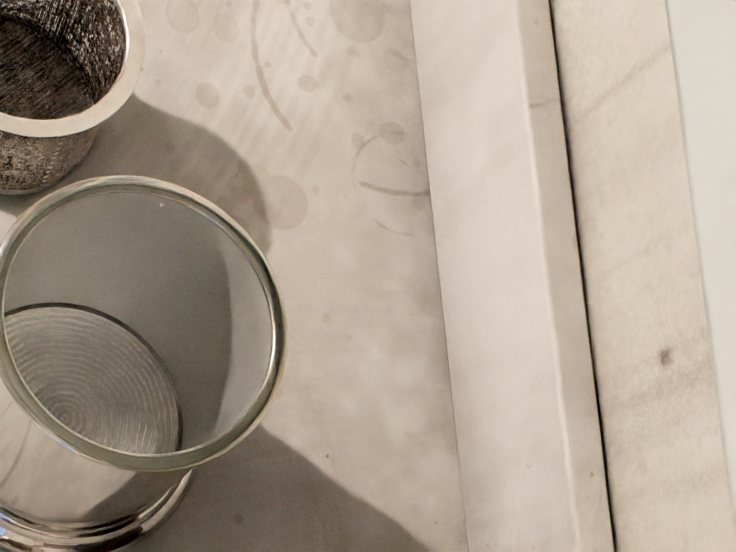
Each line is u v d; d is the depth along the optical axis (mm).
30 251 388
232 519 494
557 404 463
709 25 103
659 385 438
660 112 431
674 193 426
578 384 465
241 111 519
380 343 528
